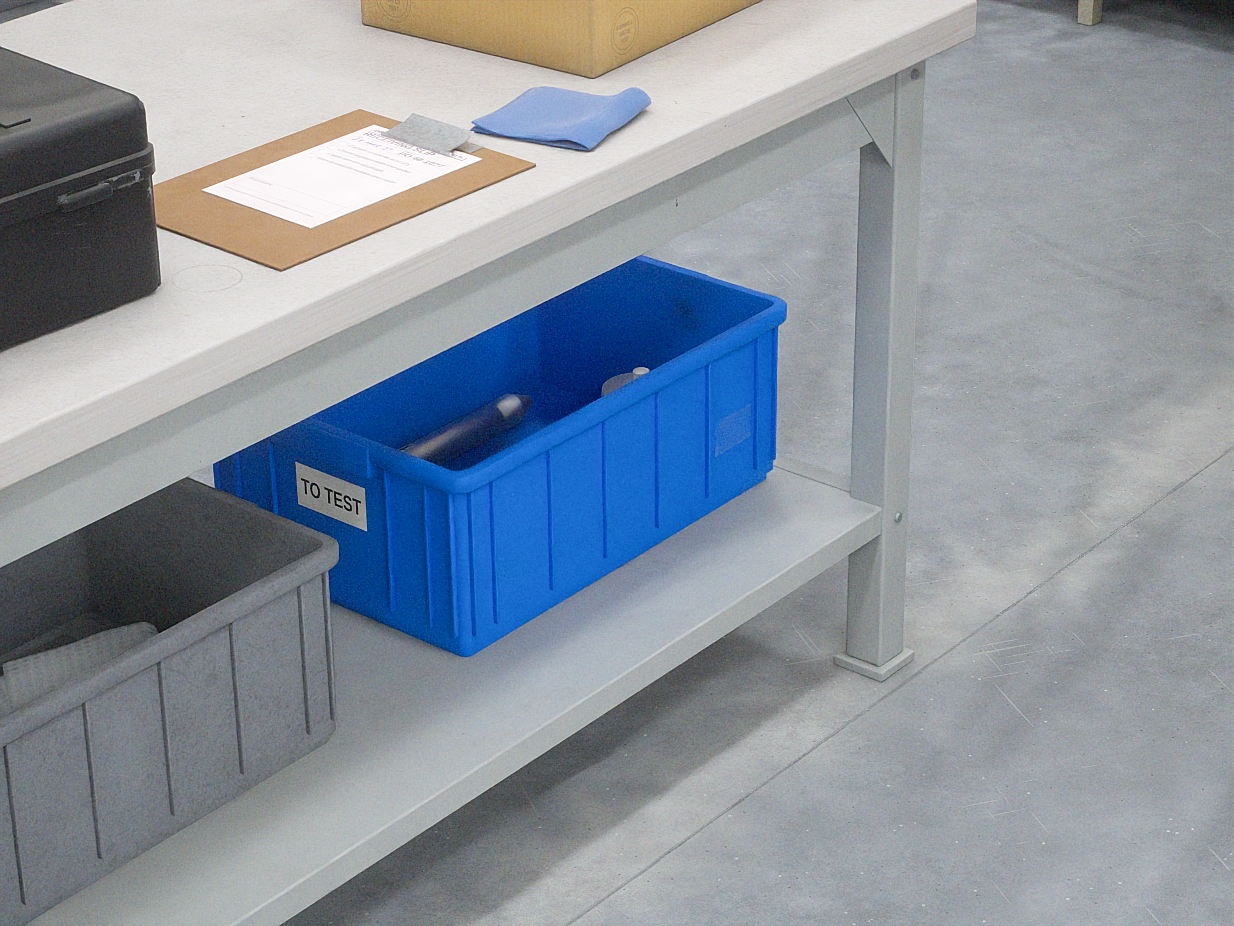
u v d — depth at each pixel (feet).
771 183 9.816
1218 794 10.543
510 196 8.644
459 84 9.516
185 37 9.961
